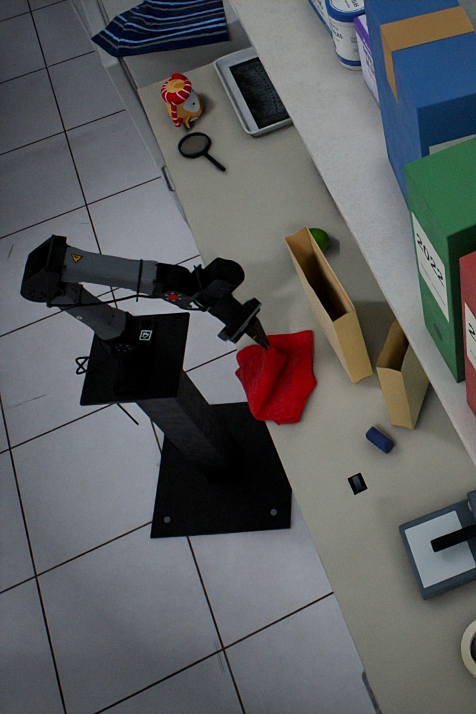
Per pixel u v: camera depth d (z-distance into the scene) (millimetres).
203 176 2157
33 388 2661
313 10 1439
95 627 2242
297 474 1695
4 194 3131
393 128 1070
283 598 2284
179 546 2368
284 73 1348
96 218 3058
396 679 1473
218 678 2168
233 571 2327
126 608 2270
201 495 2441
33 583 2309
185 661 2192
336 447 1728
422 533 1578
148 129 2563
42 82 3483
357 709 2123
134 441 2554
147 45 2345
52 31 3674
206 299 1642
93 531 2394
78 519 2415
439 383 1027
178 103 2197
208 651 2206
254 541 2375
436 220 758
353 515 1645
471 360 872
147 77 2413
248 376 1820
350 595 1558
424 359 1046
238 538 2380
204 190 2130
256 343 1871
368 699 2137
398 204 1189
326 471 1698
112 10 2446
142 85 2426
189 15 2419
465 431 990
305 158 2188
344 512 1649
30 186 3152
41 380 2677
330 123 1282
